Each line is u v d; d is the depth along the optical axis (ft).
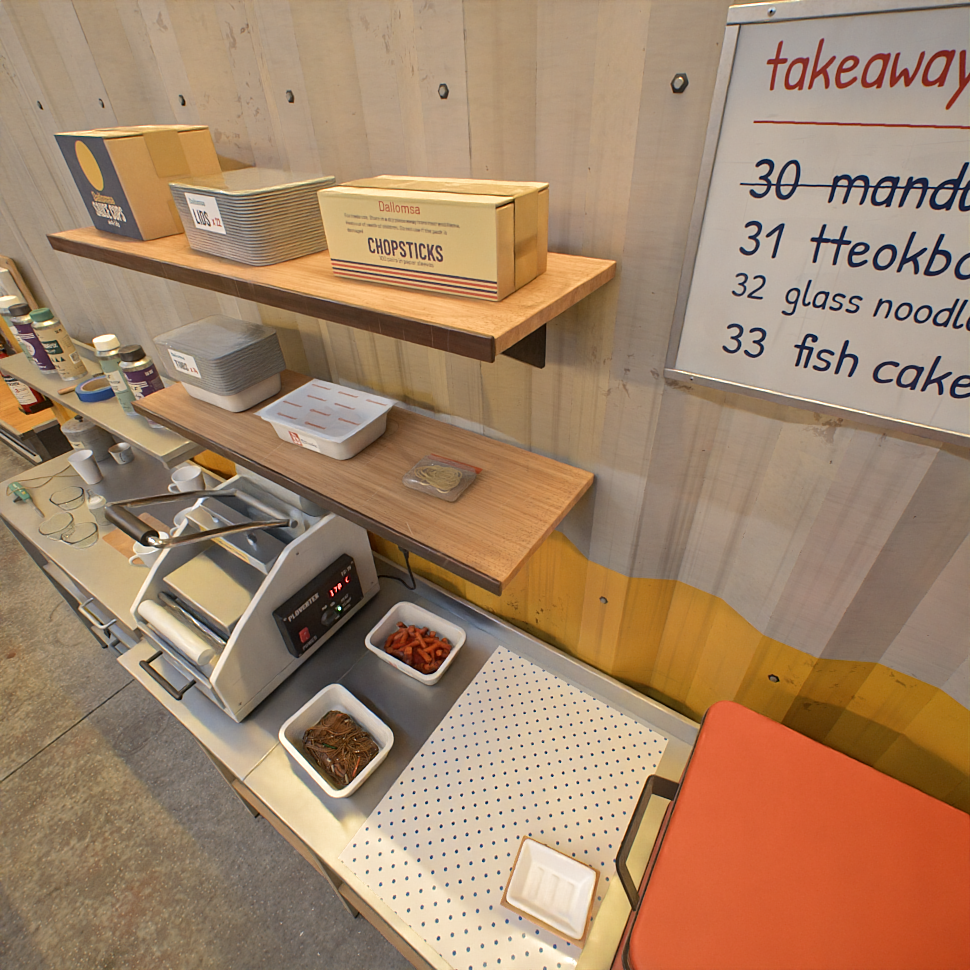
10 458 11.395
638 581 2.854
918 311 1.513
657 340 2.067
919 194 1.388
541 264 1.839
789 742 2.152
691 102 1.614
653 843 2.792
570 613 3.394
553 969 2.414
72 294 5.505
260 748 3.278
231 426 3.052
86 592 4.787
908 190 1.395
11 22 3.435
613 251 2.011
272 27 2.326
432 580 4.339
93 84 3.272
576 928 2.421
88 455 5.722
